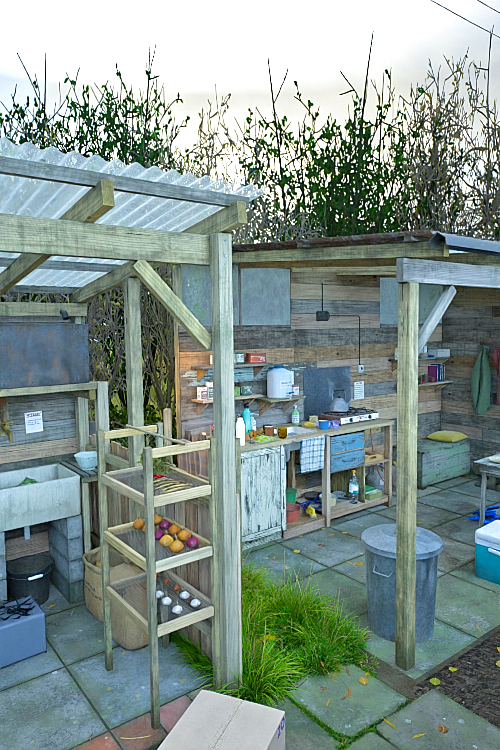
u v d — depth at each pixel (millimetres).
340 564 4169
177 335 4576
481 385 6221
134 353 3289
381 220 8629
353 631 3084
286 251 3422
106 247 2223
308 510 5010
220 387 2517
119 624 3078
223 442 2536
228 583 2600
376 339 6051
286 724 2494
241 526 4093
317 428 5046
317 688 2741
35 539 4000
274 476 4532
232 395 2552
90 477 3663
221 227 2458
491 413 6329
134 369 3295
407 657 2860
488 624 3303
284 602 3364
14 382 3413
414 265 2733
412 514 2816
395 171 8193
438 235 2498
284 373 4956
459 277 2975
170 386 6218
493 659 2959
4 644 2917
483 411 6201
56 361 3563
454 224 8714
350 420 5194
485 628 3259
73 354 3627
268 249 3822
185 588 2866
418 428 6612
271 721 2240
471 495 5809
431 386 6721
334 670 2864
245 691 2665
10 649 2938
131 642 3049
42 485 3445
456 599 3610
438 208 8903
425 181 8693
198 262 2488
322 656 2936
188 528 2994
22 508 3381
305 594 3455
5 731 2478
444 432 6482
